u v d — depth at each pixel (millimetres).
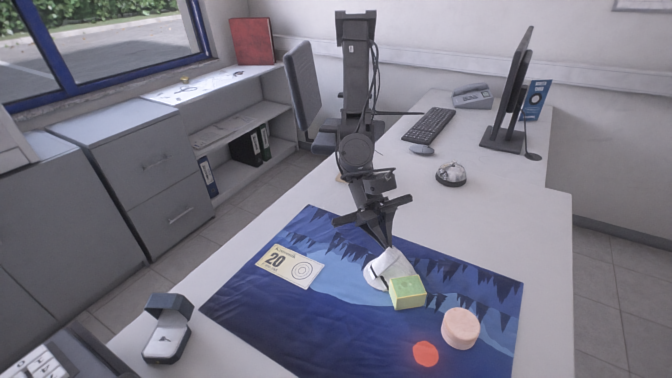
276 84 2622
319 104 2153
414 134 1455
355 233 717
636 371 1316
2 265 1236
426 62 1925
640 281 1678
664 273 1716
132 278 1765
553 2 1522
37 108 1549
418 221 746
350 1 2009
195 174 1907
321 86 2473
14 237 1243
